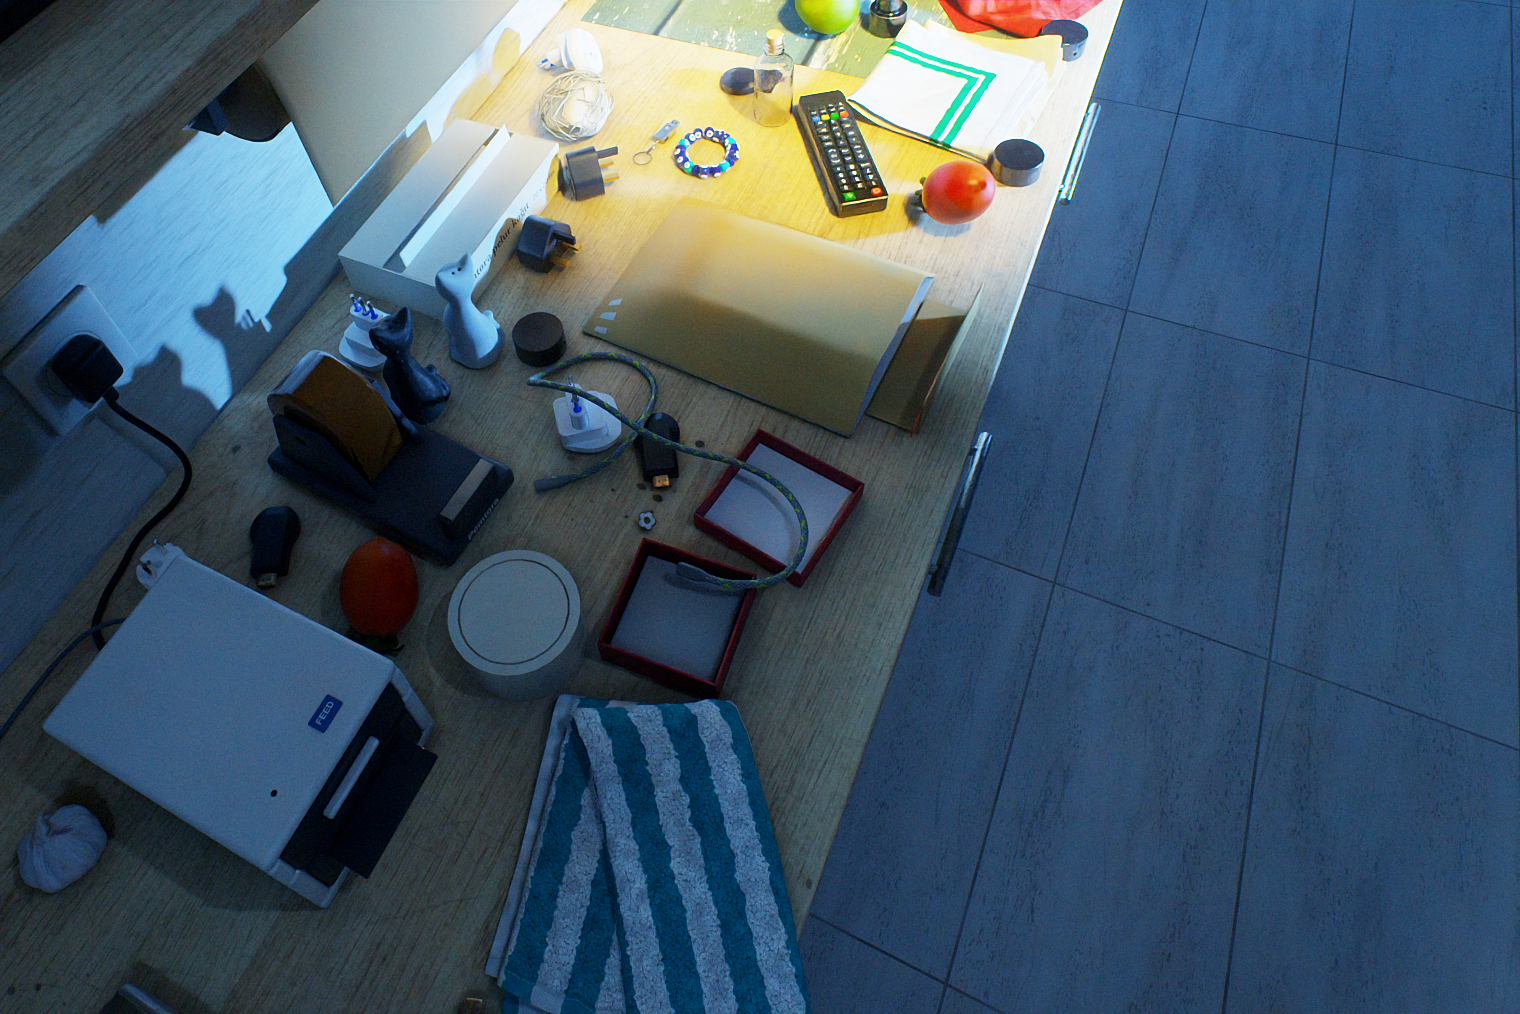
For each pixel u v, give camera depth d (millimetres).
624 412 861
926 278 910
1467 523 1626
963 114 1029
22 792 717
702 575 719
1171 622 1585
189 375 870
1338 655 1524
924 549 752
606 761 642
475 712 716
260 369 938
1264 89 2305
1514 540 1601
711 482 809
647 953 581
